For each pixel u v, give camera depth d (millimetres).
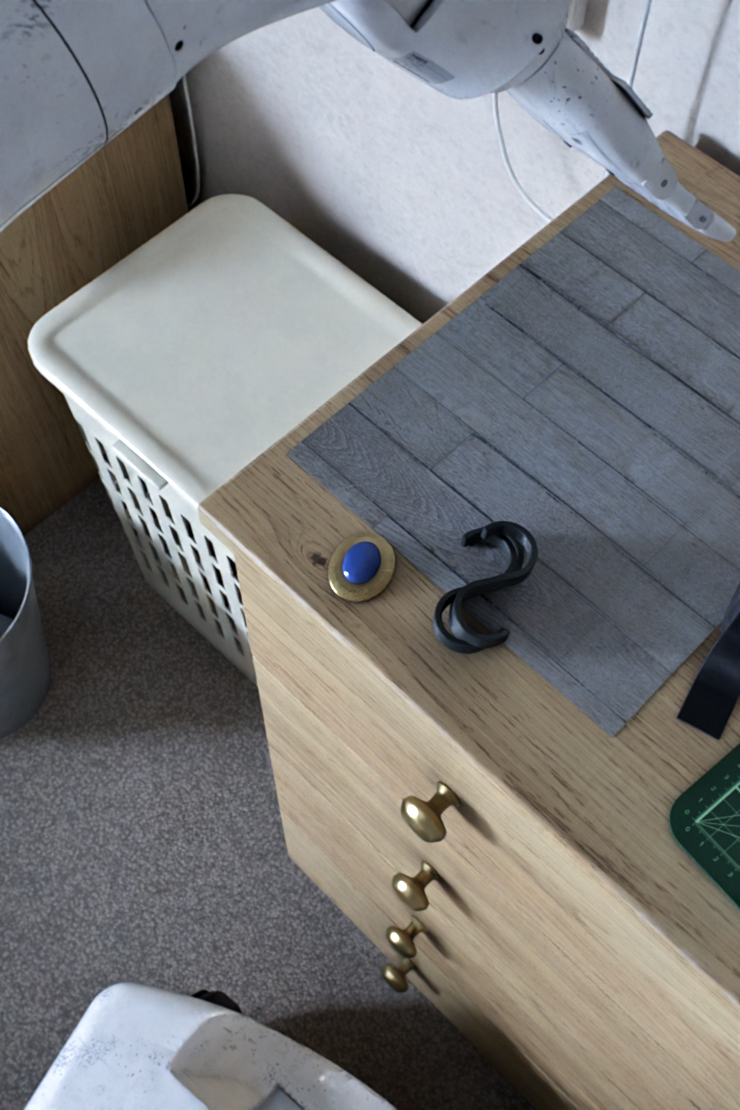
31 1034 1378
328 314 1238
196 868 1470
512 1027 1093
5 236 1289
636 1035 803
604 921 694
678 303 791
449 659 669
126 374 1197
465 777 711
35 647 1438
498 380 759
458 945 1034
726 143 866
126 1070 1012
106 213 1382
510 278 798
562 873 694
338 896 1332
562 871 691
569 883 696
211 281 1255
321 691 823
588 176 991
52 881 1459
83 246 1389
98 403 1176
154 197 1425
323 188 1303
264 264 1267
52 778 1519
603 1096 1000
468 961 1046
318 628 690
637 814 630
